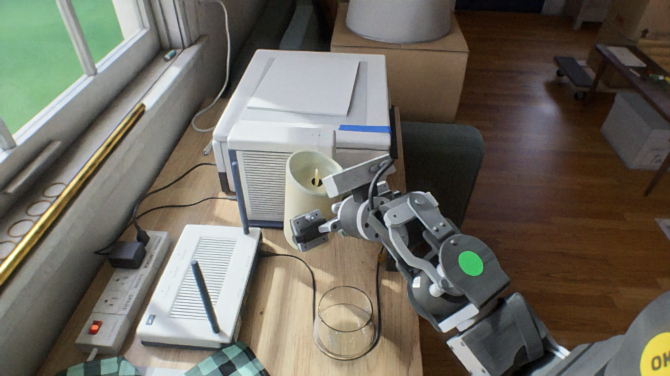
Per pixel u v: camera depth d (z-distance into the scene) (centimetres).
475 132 142.2
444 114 149.8
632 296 164.7
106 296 69.4
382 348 66.2
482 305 39.1
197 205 90.6
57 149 75.3
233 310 66.5
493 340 38.9
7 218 64.2
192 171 99.4
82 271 76.0
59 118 75.3
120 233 83.6
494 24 397.7
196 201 91.5
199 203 91.1
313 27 160.9
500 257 179.4
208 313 59.5
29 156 68.8
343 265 78.7
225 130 83.8
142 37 102.5
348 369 63.5
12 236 61.1
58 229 63.3
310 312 71.0
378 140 81.8
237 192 71.7
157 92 95.2
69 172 73.0
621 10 264.6
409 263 41.5
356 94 95.5
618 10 267.8
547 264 176.7
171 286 69.8
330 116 88.1
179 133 115.0
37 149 70.5
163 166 106.5
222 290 69.3
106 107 90.0
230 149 74.4
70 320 69.1
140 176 95.1
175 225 86.0
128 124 82.9
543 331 39.7
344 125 85.5
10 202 65.5
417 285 45.8
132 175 91.6
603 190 213.9
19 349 61.9
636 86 210.5
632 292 166.2
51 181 71.1
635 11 250.9
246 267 73.0
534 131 255.4
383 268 78.3
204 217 87.9
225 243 77.6
